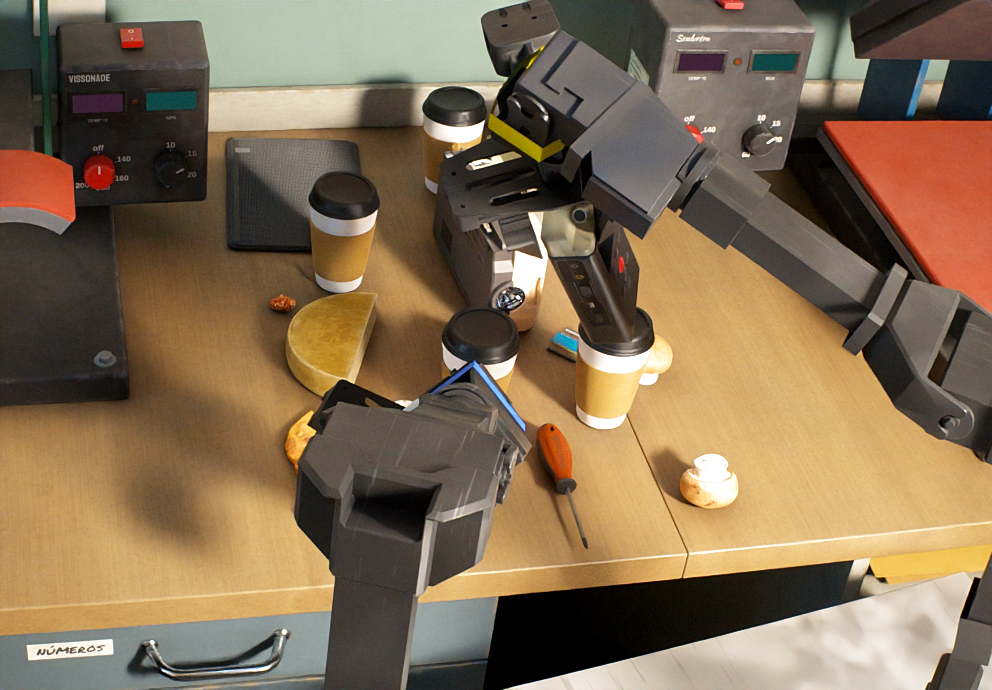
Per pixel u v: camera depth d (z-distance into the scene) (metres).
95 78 1.532
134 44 1.551
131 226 1.688
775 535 1.434
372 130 1.882
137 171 1.603
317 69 1.843
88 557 1.325
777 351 1.641
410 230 1.735
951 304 0.998
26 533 1.337
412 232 1.732
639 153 0.976
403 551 0.828
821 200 1.841
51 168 1.392
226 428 1.465
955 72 1.907
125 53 1.549
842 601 1.586
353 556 0.835
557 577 1.386
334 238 1.585
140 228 1.687
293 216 1.721
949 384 0.948
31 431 1.433
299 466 0.837
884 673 1.370
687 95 1.675
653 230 1.785
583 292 1.229
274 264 1.663
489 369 1.429
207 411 1.480
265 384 1.518
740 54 1.659
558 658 2.027
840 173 1.845
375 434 0.870
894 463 1.527
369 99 1.863
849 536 1.443
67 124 1.554
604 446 1.502
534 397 1.545
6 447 1.413
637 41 1.705
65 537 1.339
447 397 1.073
